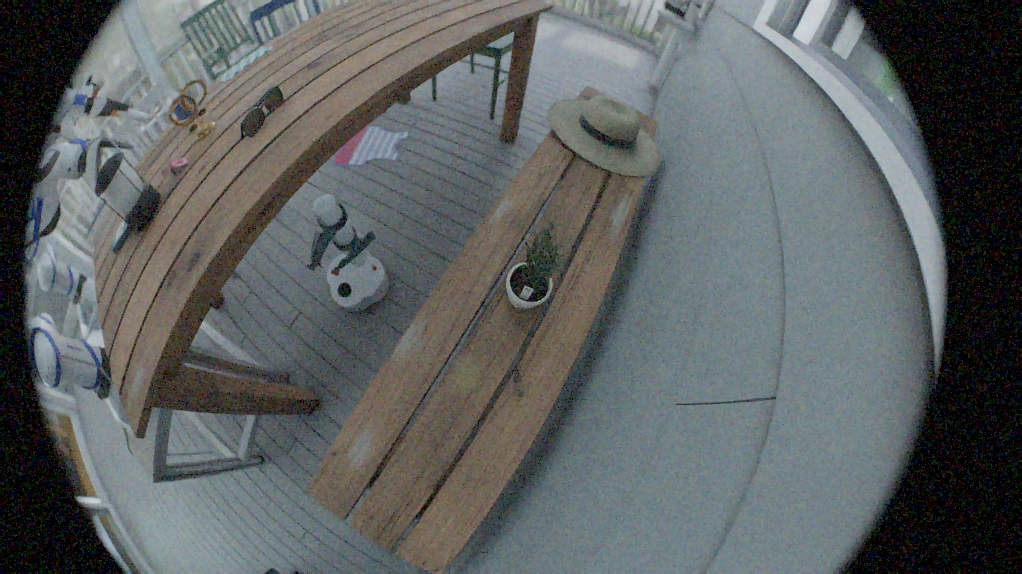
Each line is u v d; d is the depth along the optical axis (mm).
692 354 301
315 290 1060
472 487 475
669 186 730
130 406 188
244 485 716
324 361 961
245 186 348
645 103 1742
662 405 317
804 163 173
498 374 564
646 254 685
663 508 189
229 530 595
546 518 386
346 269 1016
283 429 844
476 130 1437
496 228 687
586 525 280
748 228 283
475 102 1542
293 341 976
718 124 473
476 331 592
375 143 1369
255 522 654
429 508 452
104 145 152
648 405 346
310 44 562
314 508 739
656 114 1563
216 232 316
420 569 685
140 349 230
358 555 682
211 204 335
